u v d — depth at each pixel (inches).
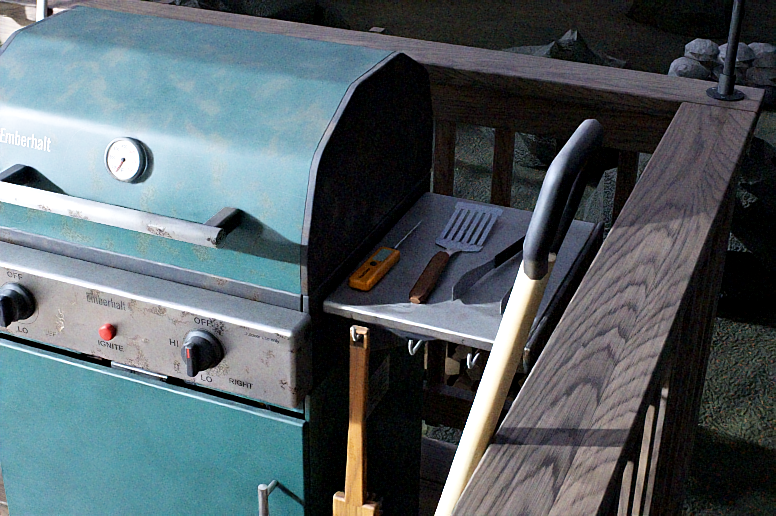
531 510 43.34
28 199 62.60
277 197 60.49
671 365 63.79
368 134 64.83
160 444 69.69
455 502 48.65
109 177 64.06
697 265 60.50
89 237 65.82
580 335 54.17
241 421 66.23
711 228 64.24
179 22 71.59
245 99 62.86
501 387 45.31
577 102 84.63
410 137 71.27
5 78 67.17
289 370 61.22
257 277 62.29
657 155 72.95
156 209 63.23
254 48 67.35
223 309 62.10
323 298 63.41
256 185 60.84
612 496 45.54
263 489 65.50
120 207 61.07
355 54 66.63
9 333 71.79
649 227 64.10
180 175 62.42
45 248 67.72
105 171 64.10
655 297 57.36
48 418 72.68
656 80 85.19
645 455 61.03
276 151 60.36
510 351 44.36
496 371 44.96
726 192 68.55
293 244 60.50
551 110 87.65
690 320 68.01
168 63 65.63
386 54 66.70
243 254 61.99
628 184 89.39
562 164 38.40
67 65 66.95
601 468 45.57
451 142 94.12
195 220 62.43
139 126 63.15
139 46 67.42
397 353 77.07
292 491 67.04
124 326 64.56
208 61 65.32
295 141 60.38
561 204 38.82
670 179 69.77
